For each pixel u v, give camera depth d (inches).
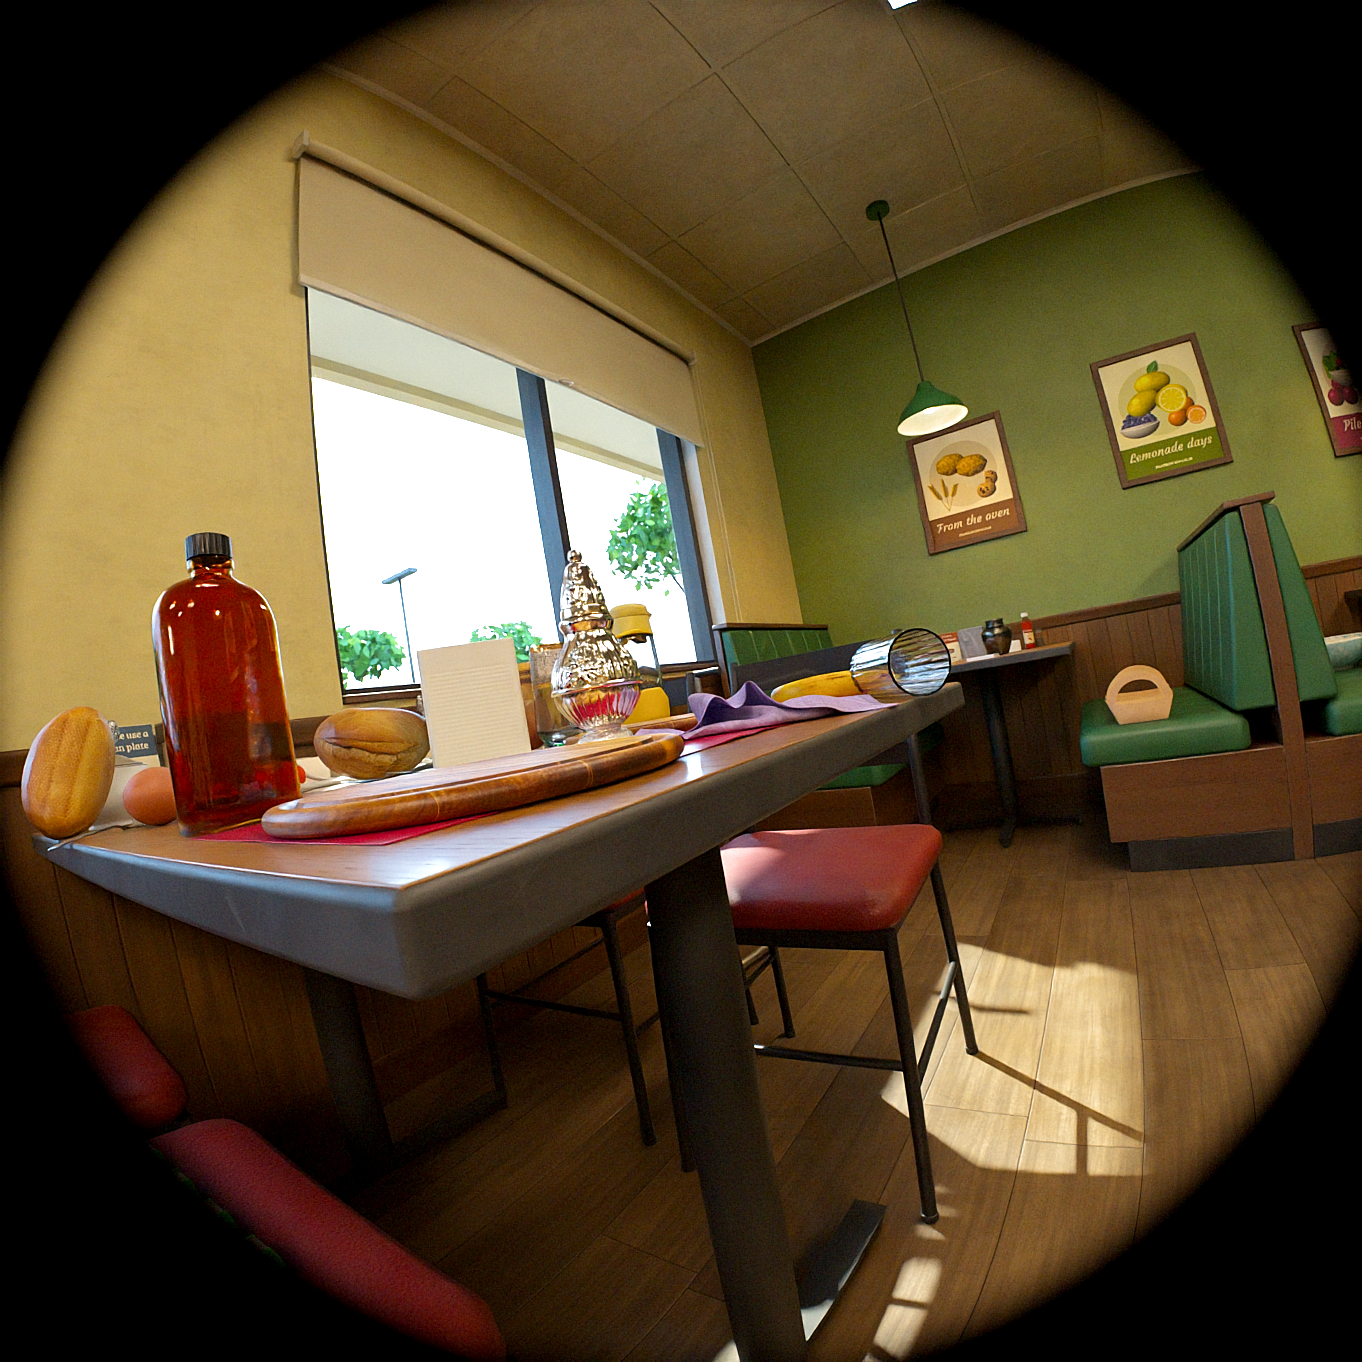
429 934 6.14
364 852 8.67
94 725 24.01
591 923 43.33
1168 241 97.66
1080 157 93.11
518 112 74.68
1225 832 66.28
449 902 6.40
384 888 6.34
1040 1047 43.58
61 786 22.16
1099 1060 40.18
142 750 36.61
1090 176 98.14
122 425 41.81
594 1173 38.97
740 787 11.62
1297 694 61.56
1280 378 90.51
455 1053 56.51
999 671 120.99
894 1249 28.75
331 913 6.78
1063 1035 44.29
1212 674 77.07
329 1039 37.92
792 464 142.38
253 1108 41.43
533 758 14.67
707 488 116.54
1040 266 110.74
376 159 64.57
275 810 11.74
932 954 63.21
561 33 63.39
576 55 67.18
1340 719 59.08
